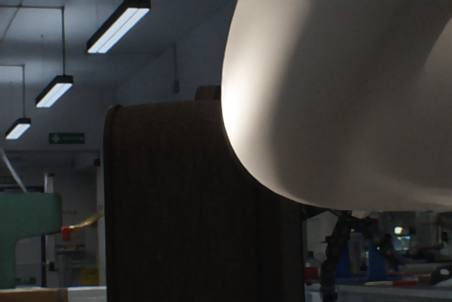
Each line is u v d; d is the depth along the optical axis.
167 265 0.736
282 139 0.338
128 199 0.744
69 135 13.893
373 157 0.337
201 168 0.739
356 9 0.290
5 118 13.682
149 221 0.740
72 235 17.243
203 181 0.737
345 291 5.336
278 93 0.328
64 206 17.263
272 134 0.340
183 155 0.741
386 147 0.336
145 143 0.746
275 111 0.333
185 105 0.764
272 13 0.320
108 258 0.741
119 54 11.607
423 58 0.305
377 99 0.311
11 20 9.745
